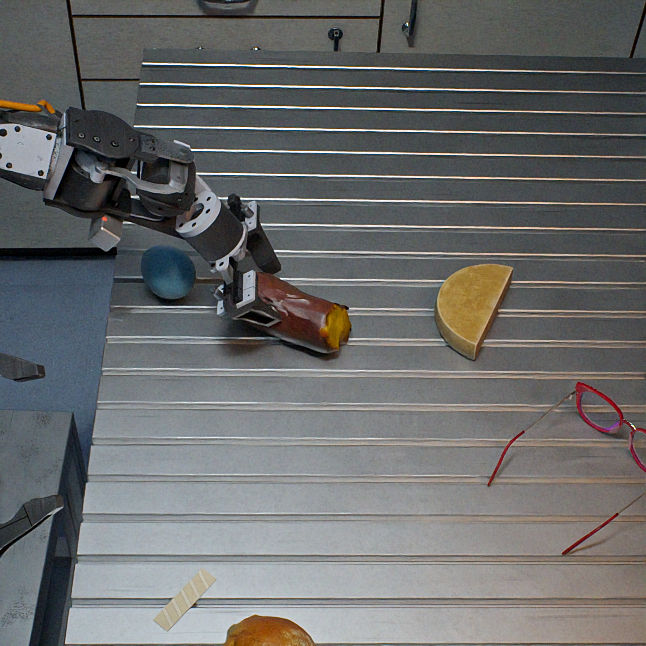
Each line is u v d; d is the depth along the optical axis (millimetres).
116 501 1160
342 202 1469
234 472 1189
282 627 1020
